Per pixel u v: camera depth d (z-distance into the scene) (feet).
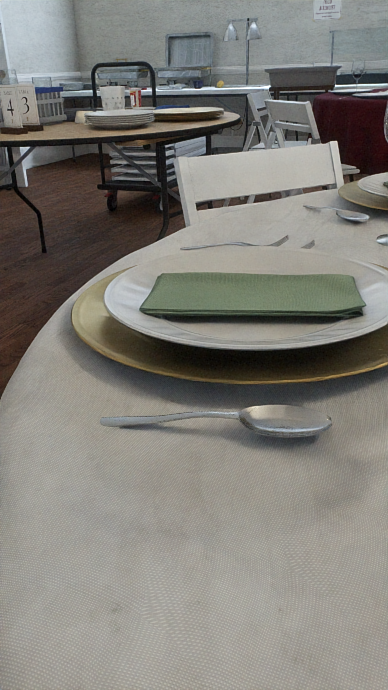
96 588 0.899
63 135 7.253
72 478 1.148
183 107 9.612
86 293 1.965
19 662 0.775
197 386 1.496
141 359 1.526
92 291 1.985
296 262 2.145
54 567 0.939
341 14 20.351
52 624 0.828
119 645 0.810
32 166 22.303
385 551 0.978
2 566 0.959
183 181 4.609
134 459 1.218
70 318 1.870
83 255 11.671
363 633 0.841
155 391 1.479
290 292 1.861
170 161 14.759
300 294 1.843
